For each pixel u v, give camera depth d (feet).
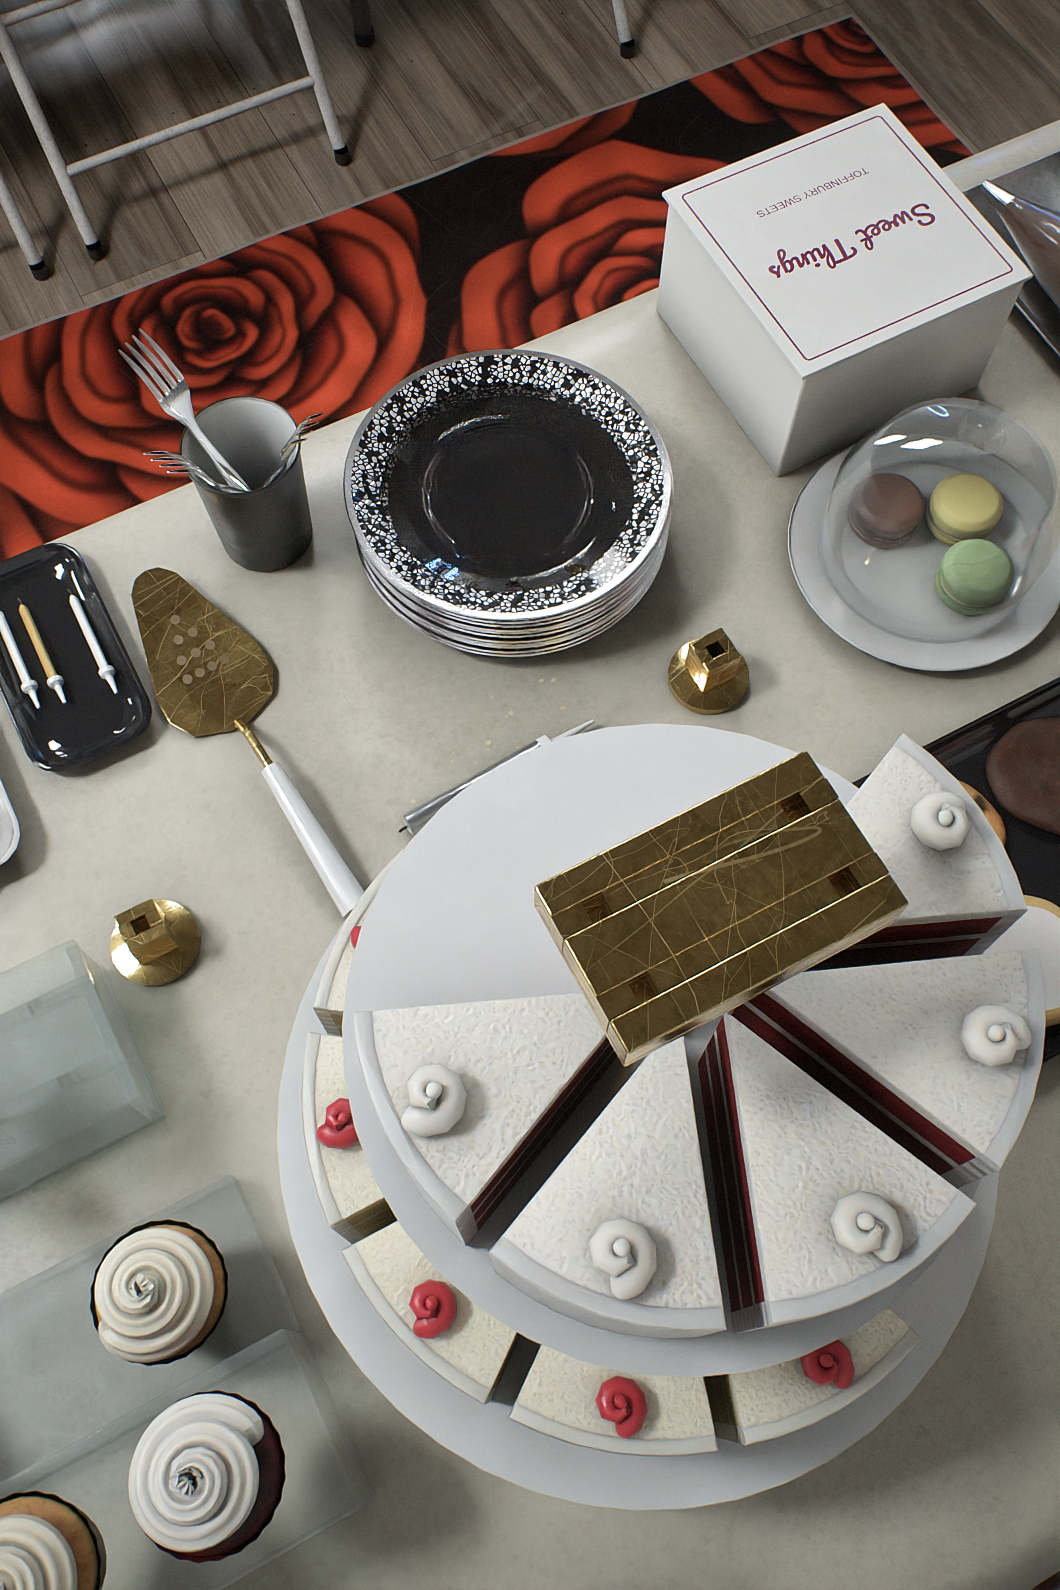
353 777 2.608
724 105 6.711
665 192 2.754
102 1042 2.409
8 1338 2.220
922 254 2.692
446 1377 1.675
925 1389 2.192
